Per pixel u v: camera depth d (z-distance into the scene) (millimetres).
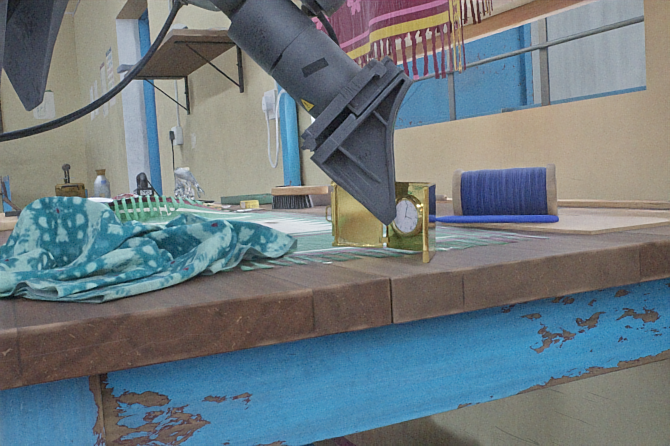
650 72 1010
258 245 627
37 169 7323
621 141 1068
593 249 550
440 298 490
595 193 1123
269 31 563
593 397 1166
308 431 512
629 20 1122
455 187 793
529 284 522
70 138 7446
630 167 1057
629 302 641
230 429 487
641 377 1072
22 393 417
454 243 643
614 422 1129
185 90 3333
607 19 3066
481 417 1455
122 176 5385
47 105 7338
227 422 486
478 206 790
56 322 387
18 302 466
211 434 481
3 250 616
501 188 779
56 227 606
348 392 524
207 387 479
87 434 433
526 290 521
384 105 574
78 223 598
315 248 678
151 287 470
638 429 1086
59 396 425
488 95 2337
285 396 503
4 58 448
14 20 443
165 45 2547
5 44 446
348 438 2059
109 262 517
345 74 567
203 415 479
